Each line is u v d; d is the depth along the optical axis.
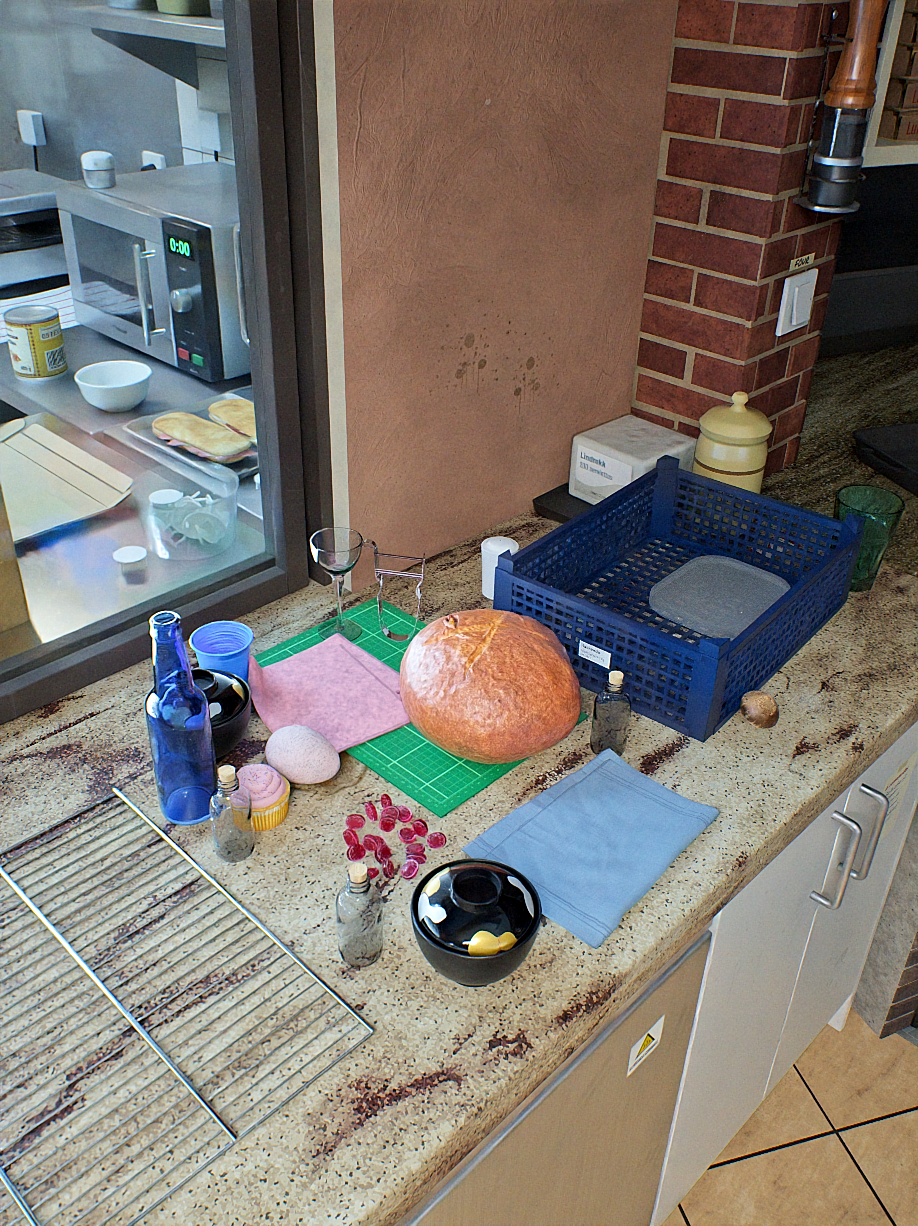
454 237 1.372
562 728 1.158
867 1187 1.730
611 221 1.586
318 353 1.326
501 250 1.443
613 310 1.674
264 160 1.182
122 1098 0.846
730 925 1.240
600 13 1.404
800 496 1.765
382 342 1.353
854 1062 1.920
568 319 1.602
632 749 1.216
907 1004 1.934
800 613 1.347
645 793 1.148
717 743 1.229
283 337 1.293
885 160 1.655
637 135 1.552
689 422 1.747
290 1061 0.877
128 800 1.118
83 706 1.260
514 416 1.600
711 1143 1.587
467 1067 0.876
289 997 0.928
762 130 1.483
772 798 1.153
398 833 1.088
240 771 1.091
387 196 1.269
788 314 1.649
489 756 1.140
